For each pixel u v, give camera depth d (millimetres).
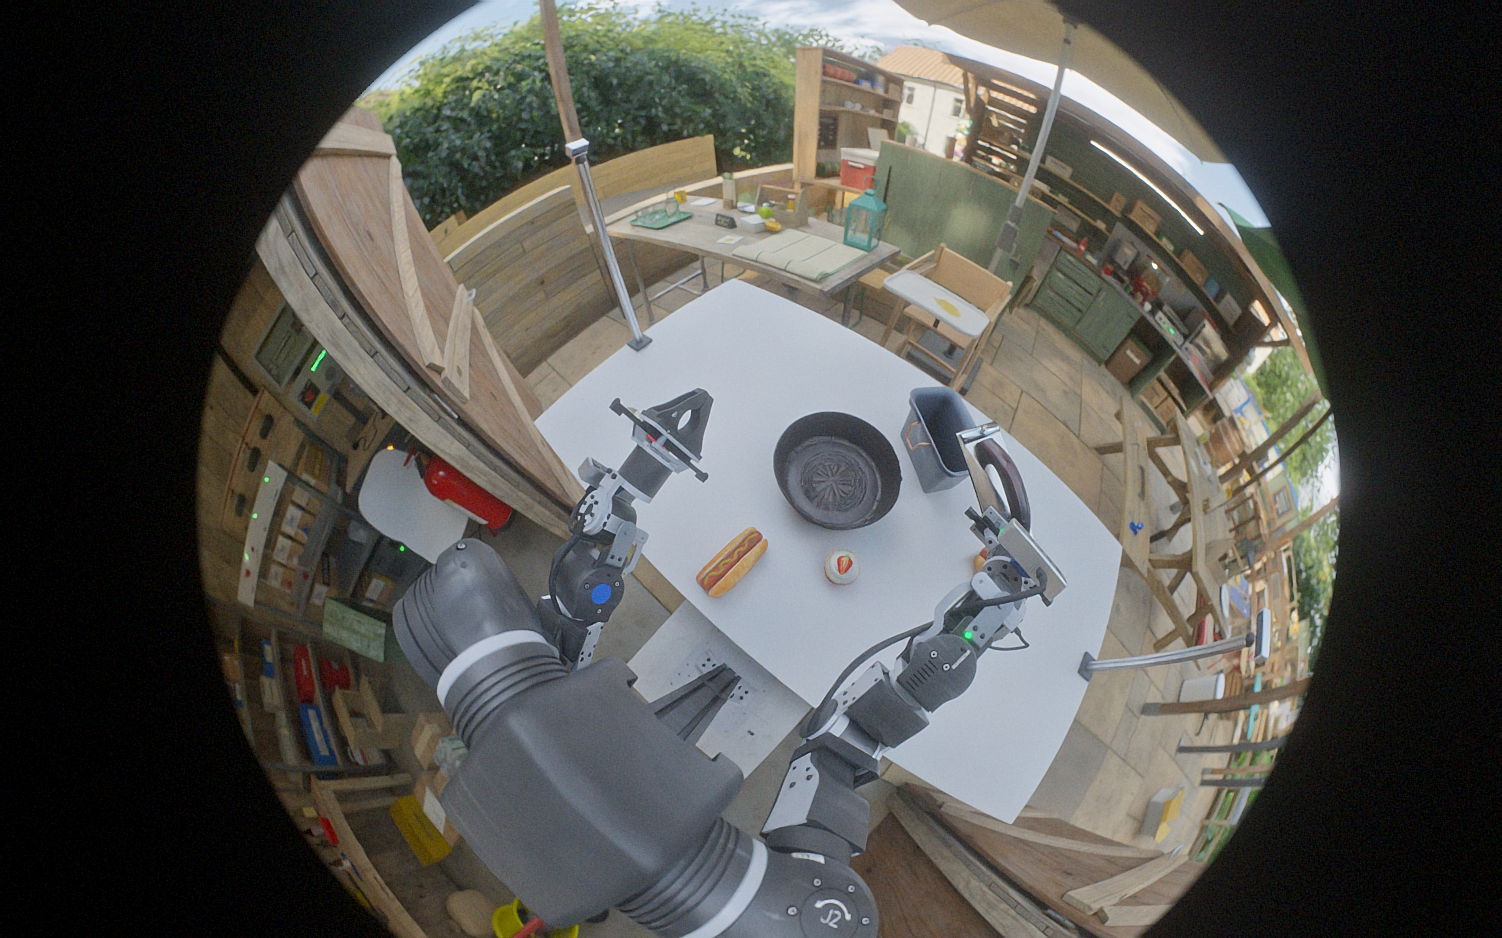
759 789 977
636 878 62
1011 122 1073
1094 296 1667
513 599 169
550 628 316
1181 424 879
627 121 2189
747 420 751
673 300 2149
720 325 902
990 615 239
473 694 109
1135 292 1363
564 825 70
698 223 1282
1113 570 576
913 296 954
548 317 1749
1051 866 224
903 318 1878
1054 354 2067
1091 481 1531
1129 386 2038
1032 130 981
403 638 106
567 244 1472
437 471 613
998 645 534
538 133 1623
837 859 129
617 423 755
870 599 586
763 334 881
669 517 655
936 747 459
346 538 840
